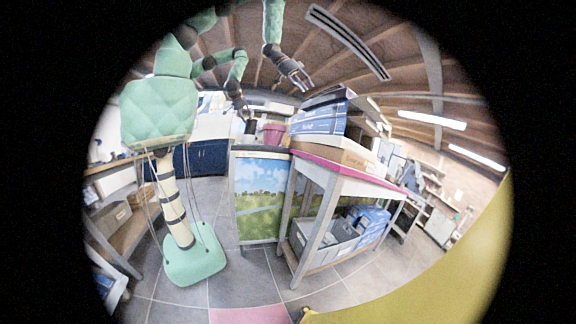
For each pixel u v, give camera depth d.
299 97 2.660
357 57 0.541
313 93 2.314
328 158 0.348
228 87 0.257
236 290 0.536
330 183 0.327
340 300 0.599
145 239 0.372
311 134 0.415
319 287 0.697
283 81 1.902
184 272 0.362
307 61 0.965
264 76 1.591
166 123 0.133
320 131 0.379
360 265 0.918
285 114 3.029
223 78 1.281
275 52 0.135
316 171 0.393
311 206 0.832
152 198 0.557
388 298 0.119
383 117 0.226
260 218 0.717
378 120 0.274
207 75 0.901
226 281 0.563
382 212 0.892
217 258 0.578
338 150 0.305
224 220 1.085
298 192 0.730
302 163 0.481
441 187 1.468
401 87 0.648
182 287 0.345
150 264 0.276
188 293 0.340
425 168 1.950
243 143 0.493
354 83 1.329
